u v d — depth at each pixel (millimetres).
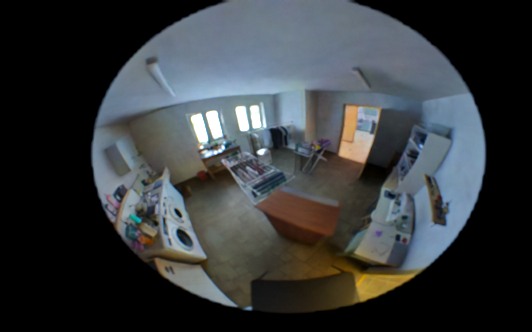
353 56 486
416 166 840
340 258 799
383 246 468
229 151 2755
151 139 1422
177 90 814
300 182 2529
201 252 726
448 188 306
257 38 304
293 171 2961
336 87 2064
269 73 1097
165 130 1662
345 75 1063
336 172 2797
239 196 2117
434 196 410
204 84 1000
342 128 3144
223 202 1917
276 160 3560
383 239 545
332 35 260
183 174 2336
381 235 598
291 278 563
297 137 3736
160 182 1169
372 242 560
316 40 342
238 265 709
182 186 2230
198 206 1707
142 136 1197
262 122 3912
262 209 745
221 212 1665
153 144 1497
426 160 714
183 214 1203
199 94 1471
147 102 623
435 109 696
